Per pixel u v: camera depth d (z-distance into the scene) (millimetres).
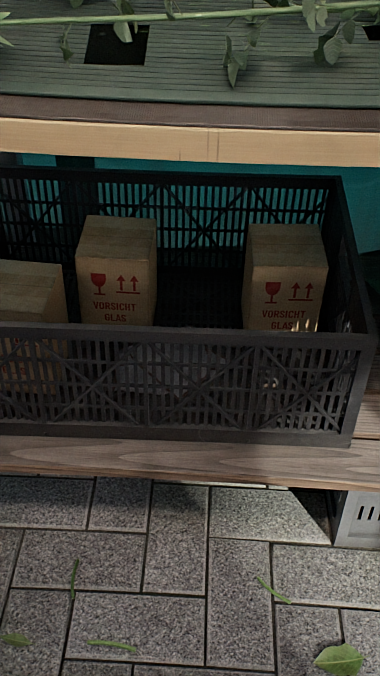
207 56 625
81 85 581
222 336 941
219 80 592
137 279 1140
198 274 1366
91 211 1281
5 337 956
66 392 1034
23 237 1324
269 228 1182
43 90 572
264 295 1148
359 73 604
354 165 560
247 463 1061
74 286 1339
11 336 953
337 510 1281
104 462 1058
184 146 556
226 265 1358
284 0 579
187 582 1253
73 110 559
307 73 603
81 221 1774
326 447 1086
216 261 1346
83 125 549
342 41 649
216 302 1310
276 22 680
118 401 1044
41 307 1030
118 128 549
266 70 606
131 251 1130
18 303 1035
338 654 1166
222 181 1230
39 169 1227
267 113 561
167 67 608
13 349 979
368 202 1656
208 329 945
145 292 1157
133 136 552
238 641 1182
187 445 1083
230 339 944
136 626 1196
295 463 1063
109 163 1649
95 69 602
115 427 1072
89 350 976
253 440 1081
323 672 1153
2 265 1098
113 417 1068
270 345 949
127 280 1143
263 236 1166
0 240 1316
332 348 949
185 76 596
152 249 1162
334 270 1192
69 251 1429
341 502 1250
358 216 1678
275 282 1130
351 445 1090
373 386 1178
